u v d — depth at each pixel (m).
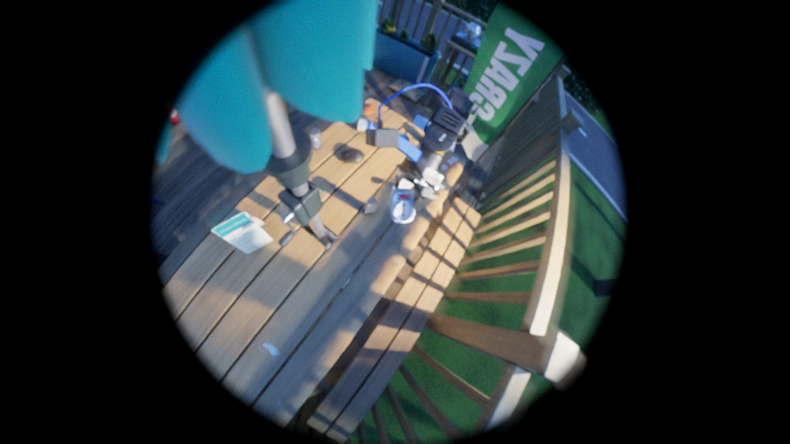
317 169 0.777
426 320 0.912
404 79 2.267
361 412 0.687
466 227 1.163
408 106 2.136
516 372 0.381
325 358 0.535
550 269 0.518
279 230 0.655
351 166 0.816
